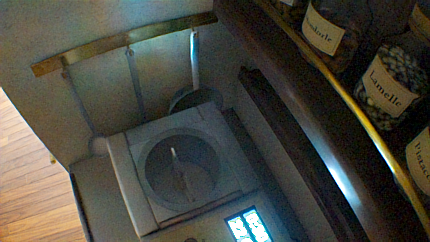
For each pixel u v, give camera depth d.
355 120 0.376
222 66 0.741
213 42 0.651
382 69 0.307
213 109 0.663
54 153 0.711
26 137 1.834
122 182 0.548
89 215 0.703
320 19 0.356
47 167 1.718
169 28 0.550
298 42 0.345
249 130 0.867
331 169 0.357
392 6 0.359
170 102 0.740
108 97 0.644
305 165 0.614
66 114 0.618
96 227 0.686
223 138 0.620
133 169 0.566
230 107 0.937
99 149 0.727
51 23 0.415
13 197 1.557
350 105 0.292
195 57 0.603
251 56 0.471
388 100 0.315
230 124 0.900
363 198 0.306
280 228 0.510
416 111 0.385
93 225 0.688
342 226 0.528
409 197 0.230
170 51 0.616
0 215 1.464
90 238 0.651
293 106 0.403
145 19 0.513
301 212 0.702
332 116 0.377
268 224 0.513
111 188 0.755
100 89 0.610
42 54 0.456
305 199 0.664
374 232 0.291
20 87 0.483
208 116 0.651
